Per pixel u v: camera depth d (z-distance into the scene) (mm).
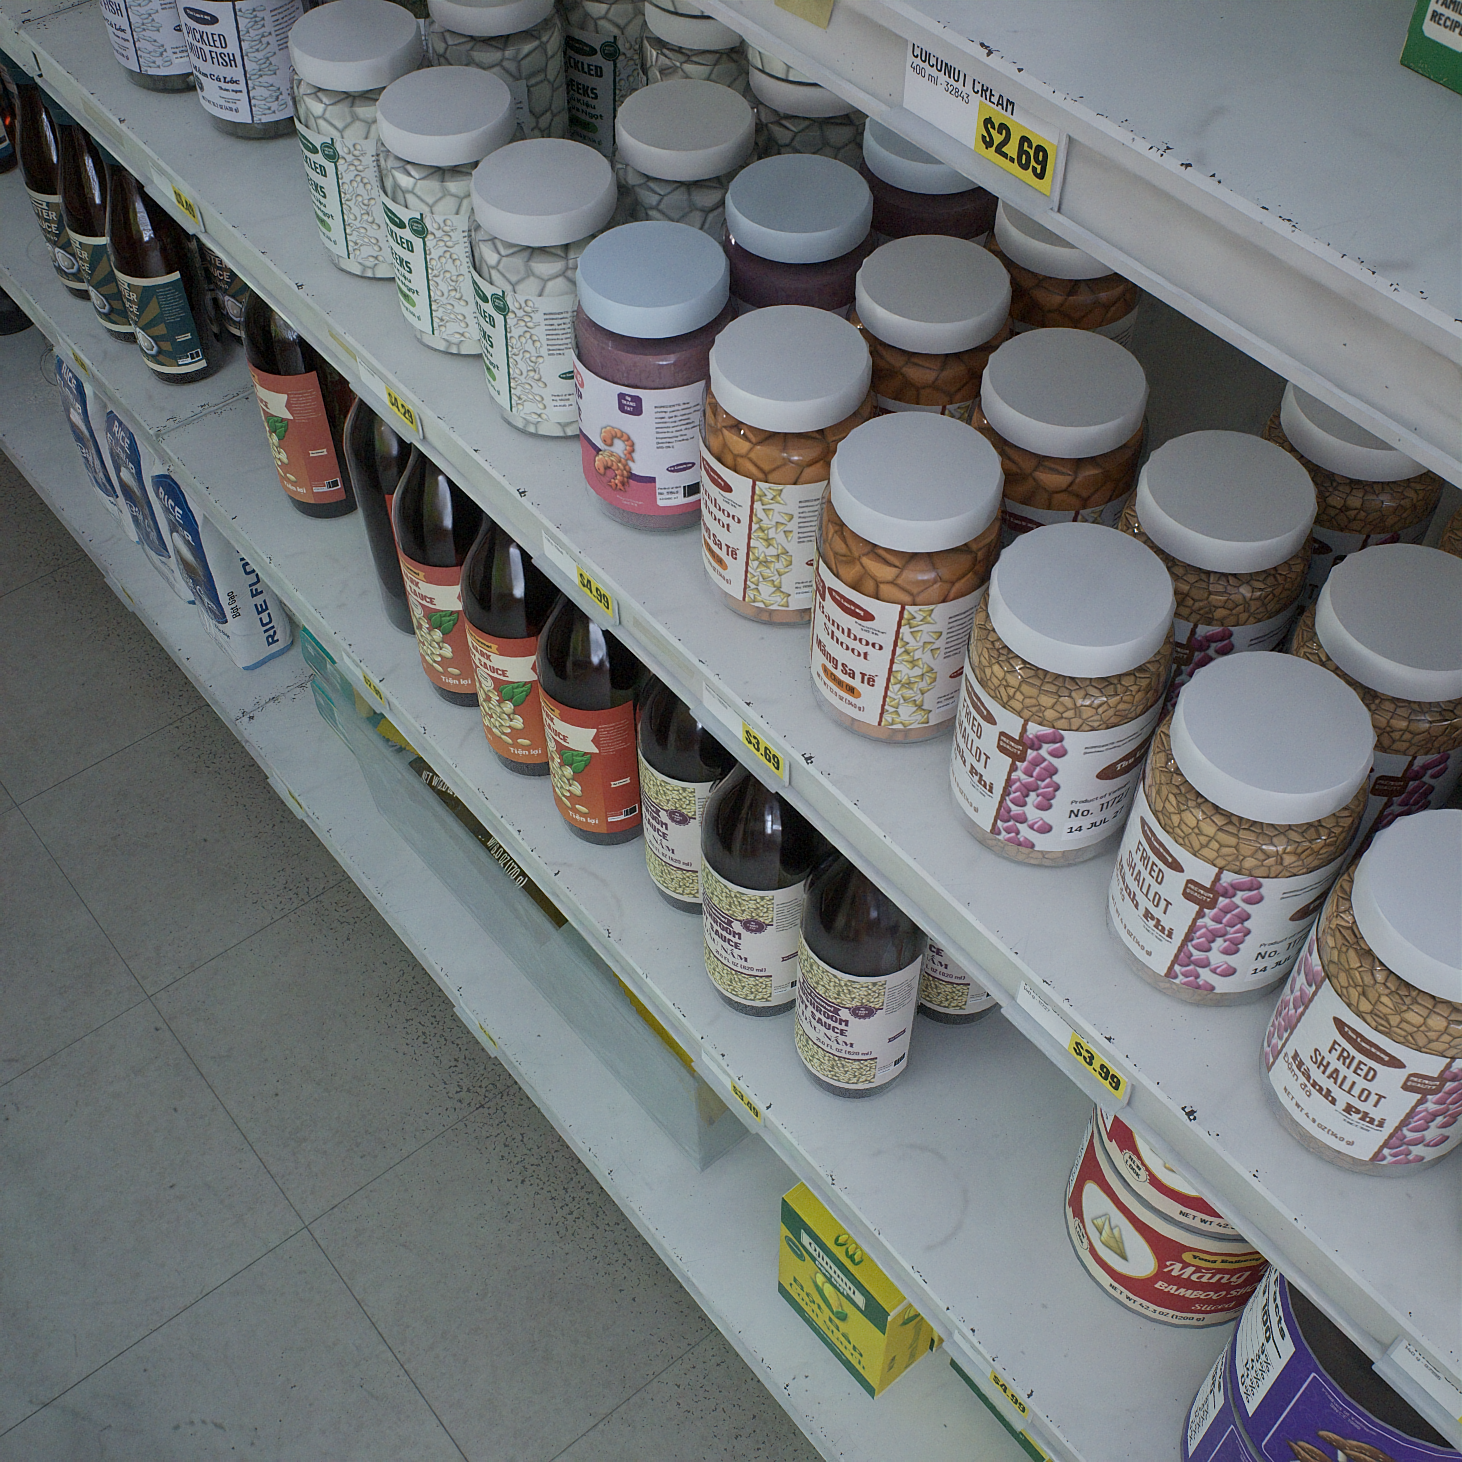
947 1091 1053
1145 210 448
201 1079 1656
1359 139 431
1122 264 456
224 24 1009
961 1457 1259
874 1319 1184
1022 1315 965
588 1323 1505
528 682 1122
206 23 1012
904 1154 1027
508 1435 1445
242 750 1912
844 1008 961
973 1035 1077
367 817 1629
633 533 852
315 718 1706
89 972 1732
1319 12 471
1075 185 464
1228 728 601
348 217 946
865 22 498
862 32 501
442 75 874
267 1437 1444
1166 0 475
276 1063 1666
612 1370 1479
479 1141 1614
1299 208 413
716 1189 1391
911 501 674
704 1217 1376
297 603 1360
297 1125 1625
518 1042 1477
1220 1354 882
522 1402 1462
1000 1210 1004
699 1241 1364
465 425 904
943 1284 976
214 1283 1528
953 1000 1048
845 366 727
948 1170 1020
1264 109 440
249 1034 1686
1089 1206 946
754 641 806
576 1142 1457
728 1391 1467
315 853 1824
